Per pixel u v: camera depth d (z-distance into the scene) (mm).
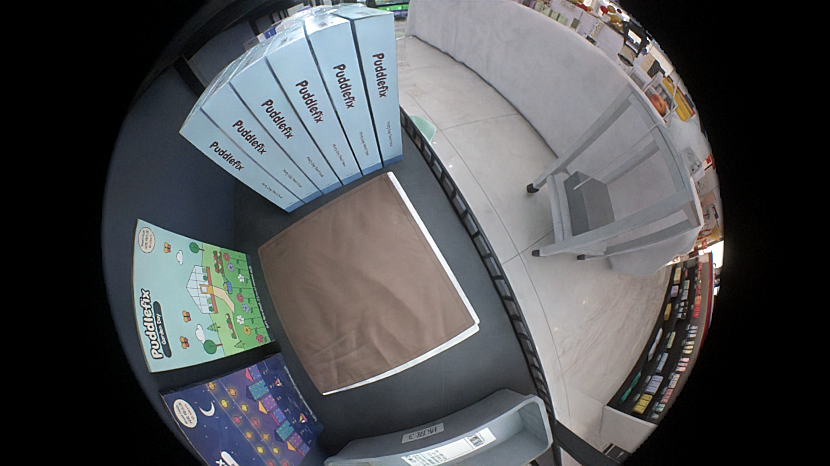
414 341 209
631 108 274
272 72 78
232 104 76
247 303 188
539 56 570
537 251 724
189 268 106
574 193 566
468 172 884
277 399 135
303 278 228
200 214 169
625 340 597
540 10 415
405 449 118
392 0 1304
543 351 656
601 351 610
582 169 765
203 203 179
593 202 507
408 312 219
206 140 81
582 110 565
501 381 193
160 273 59
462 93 1064
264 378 141
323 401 183
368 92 143
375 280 228
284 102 107
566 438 90
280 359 191
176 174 113
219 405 54
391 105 170
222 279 158
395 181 264
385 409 184
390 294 224
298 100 113
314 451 129
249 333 163
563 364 623
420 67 1167
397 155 260
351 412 180
